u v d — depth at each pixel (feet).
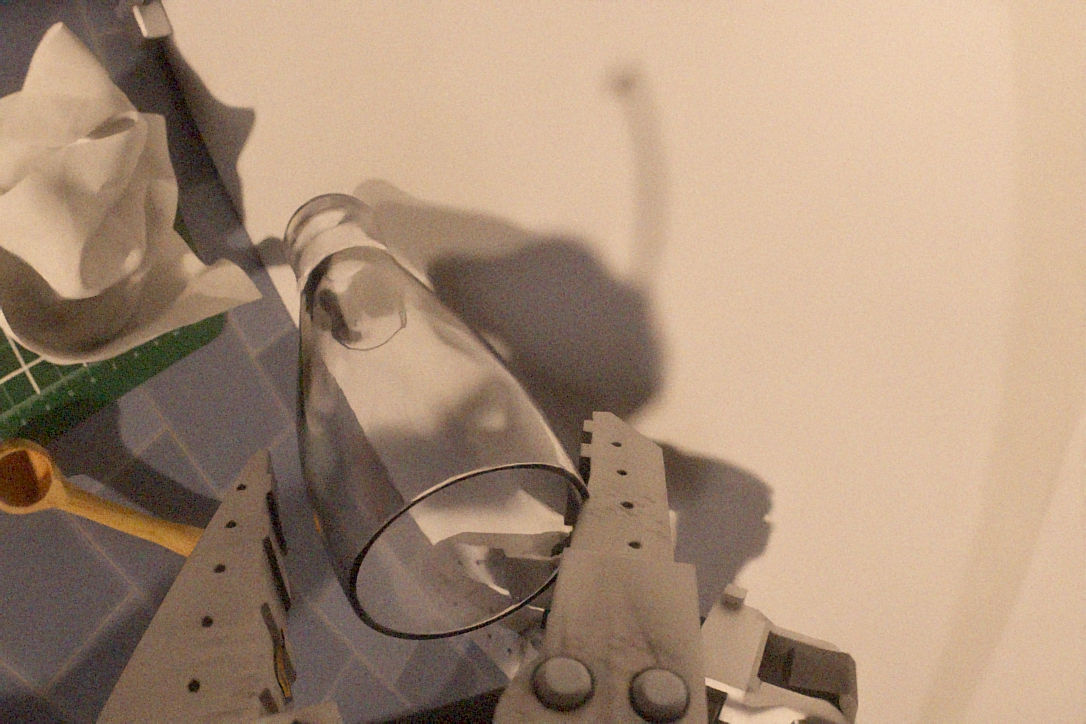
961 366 0.627
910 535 0.809
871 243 0.594
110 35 0.692
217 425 0.878
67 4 0.618
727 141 0.595
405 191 0.788
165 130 0.754
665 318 0.757
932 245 0.565
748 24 0.513
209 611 0.199
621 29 0.563
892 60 0.477
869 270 0.613
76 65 0.518
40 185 0.428
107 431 0.696
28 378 0.587
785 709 0.426
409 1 0.619
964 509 0.741
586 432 0.370
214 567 0.223
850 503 0.818
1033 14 0.392
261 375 0.974
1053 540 0.705
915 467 0.736
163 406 0.788
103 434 0.690
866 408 0.716
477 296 0.851
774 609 1.036
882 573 0.878
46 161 0.429
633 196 0.675
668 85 0.582
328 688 1.002
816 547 0.898
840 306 0.653
